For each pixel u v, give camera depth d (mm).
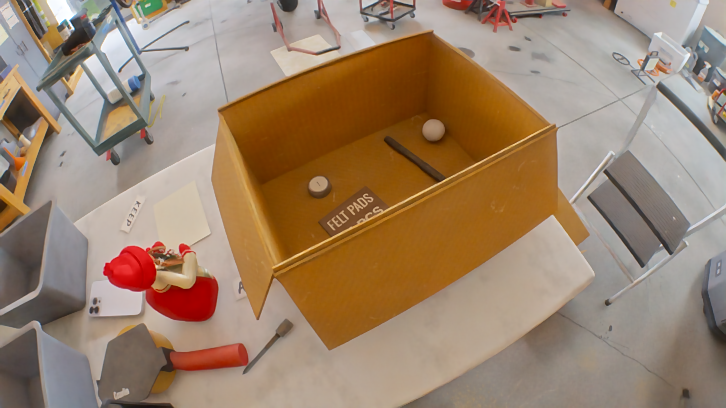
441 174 526
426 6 2425
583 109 1653
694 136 1511
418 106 603
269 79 1965
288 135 504
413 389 376
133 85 1783
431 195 300
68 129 2104
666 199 782
